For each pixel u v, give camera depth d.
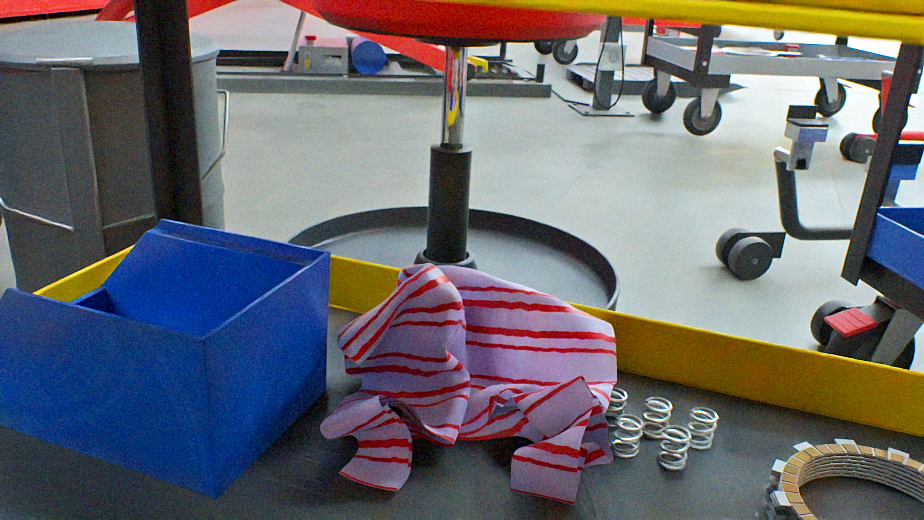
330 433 0.496
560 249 1.131
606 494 0.498
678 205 1.717
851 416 0.591
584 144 2.189
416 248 1.116
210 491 0.474
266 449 0.523
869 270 0.951
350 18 0.762
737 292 1.296
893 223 0.888
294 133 2.138
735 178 1.946
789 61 2.272
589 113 2.551
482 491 0.495
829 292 1.316
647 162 2.044
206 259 0.581
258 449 0.512
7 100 0.901
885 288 0.925
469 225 1.200
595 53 4.013
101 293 0.628
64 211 0.943
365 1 0.741
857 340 0.941
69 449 0.510
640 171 1.959
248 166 1.826
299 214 1.539
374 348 0.546
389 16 0.734
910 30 0.112
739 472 0.525
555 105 2.685
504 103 2.671
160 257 0.597
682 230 1.567
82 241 0.942
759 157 2.160
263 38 3.911
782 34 5.095
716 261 1.420
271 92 2.629
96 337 0.457
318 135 2.130
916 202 1.839
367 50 2.820
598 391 0.554
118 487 0.479
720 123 2.557
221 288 0.586
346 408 0.510
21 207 0.957
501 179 1.830
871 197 0.917
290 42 3.819
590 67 3.253
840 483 0.518
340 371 0.620
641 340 0.631
